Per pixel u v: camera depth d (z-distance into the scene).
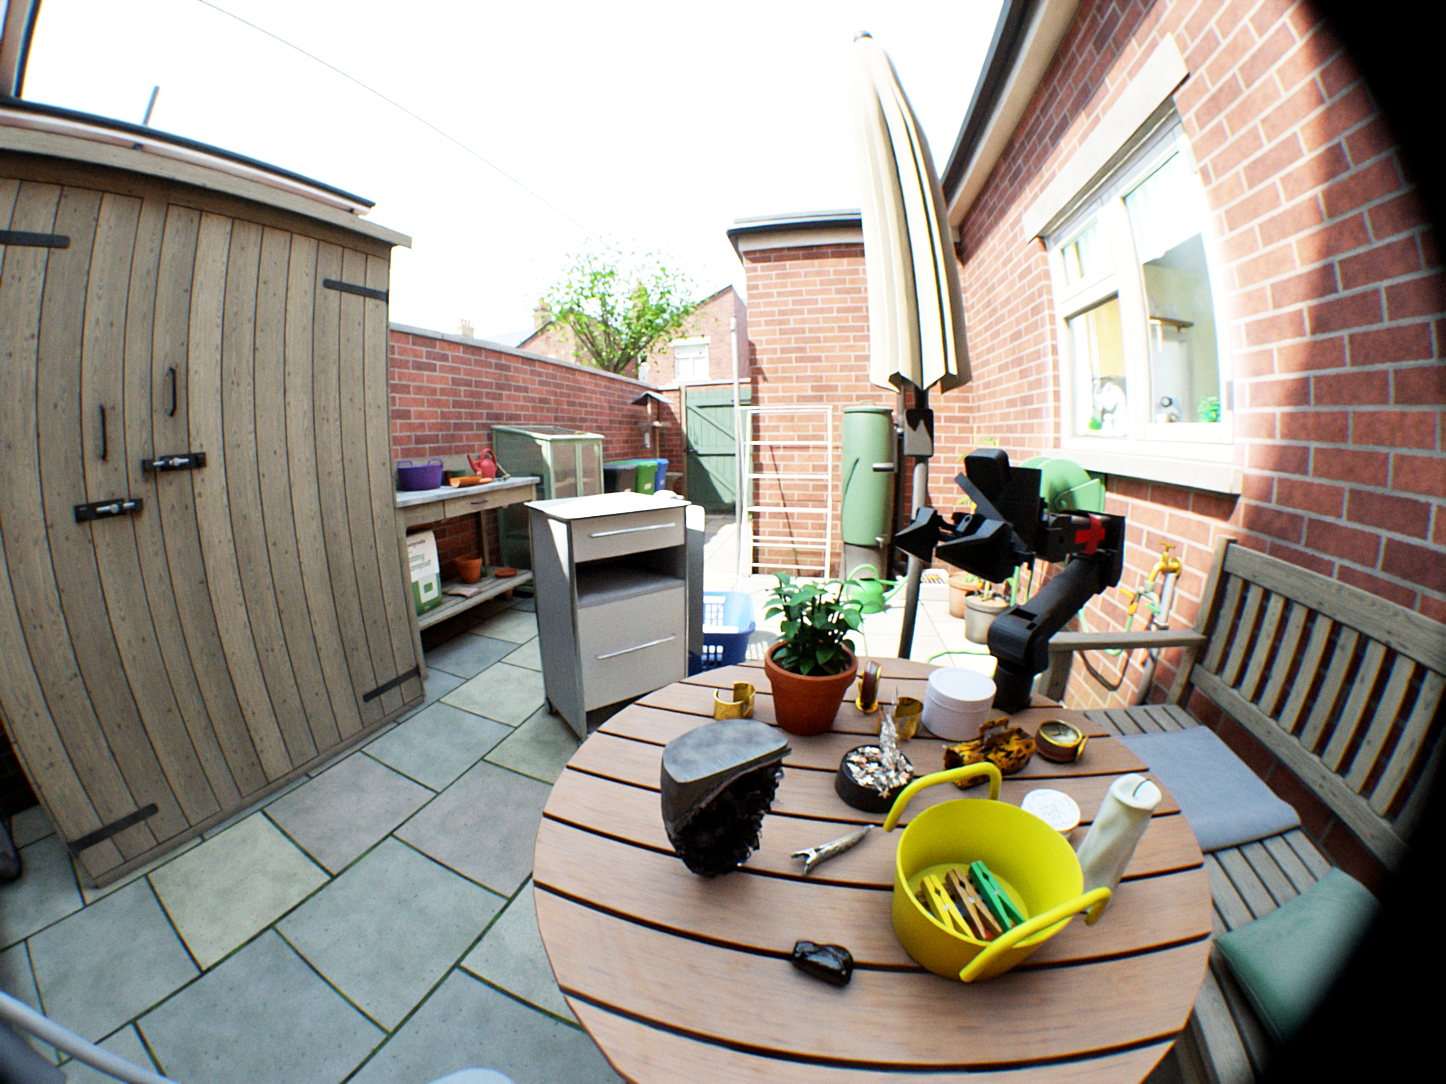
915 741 0.466
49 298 0.521
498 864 1.001
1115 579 0.487
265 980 0.504
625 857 0.350
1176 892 0.140
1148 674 0.841
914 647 2.117
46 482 0.581
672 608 1.568
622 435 5.346
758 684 0.656
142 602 0.824
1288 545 0.381
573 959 0.244
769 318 3.305
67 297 0.566
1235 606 0.510
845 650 0.545
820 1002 0.190
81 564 0.669
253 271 1.068
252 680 1.125
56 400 0.589
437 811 1.185
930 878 0.254
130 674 0.766
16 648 0.479
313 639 1.355
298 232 1.186
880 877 0.289
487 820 1.168
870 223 0.949
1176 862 0.164
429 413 2.667
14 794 0.539
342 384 1.451
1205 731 0.496
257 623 1.163
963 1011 0.149
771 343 3.331
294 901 0.746
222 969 0.483
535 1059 0.481
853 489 2.906
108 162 0.522
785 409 3.368
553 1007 0.602
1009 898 0.208
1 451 0.463
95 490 0.708
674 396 6.306
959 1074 0.106
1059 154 1.106
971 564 0.382
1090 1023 0.092
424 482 2.308
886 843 0.325
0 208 0.324
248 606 1.138
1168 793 0.237
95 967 0.297
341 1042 0.429
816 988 0.202
